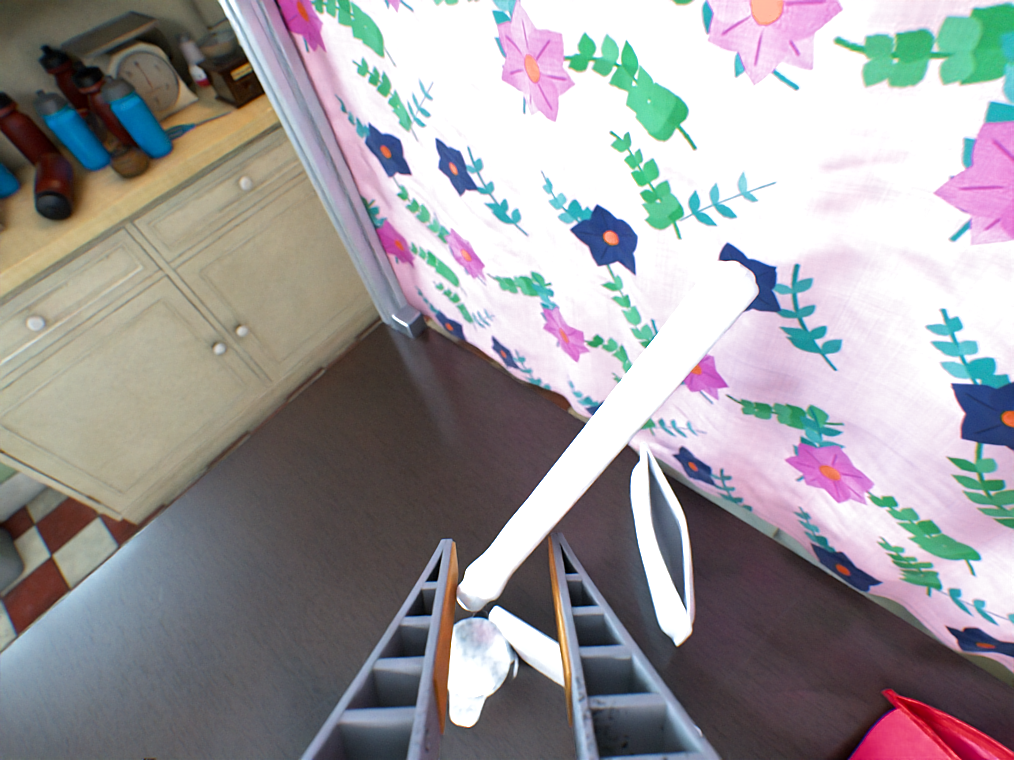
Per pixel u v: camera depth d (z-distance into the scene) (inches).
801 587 23.79
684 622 19.30
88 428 56.67
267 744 23.42
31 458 53.86
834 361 16.36
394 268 34.08
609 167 17.05
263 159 57.51
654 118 14.36
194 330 60.61
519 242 23.10
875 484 18.48
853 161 11.79
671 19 12.31
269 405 75.23
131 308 54.50
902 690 21.07
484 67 17.32
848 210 12.70
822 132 11.65
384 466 30.73
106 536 67.82
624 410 7.49
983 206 10.98
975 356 13.09
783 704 21.43
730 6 11.50
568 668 5.55
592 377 27.11
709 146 14.12
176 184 51.57
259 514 30.16
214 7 58.18
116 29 52.90
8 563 64.73
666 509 24.56
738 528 25.69
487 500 28.54
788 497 23.08
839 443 18.71
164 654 26.40
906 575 20.79
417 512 28.76
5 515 71.50
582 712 5.00
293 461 31.89
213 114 56.21
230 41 52.85
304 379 77.86
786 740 20.75
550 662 19.65
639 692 5.62
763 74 11.83
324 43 22.23
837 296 14.67
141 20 53.29
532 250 23.06
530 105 17.17
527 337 28.77
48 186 47.29
